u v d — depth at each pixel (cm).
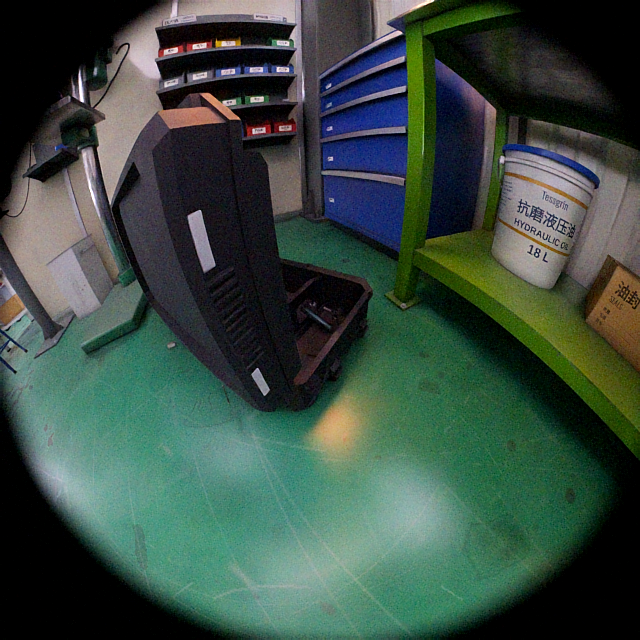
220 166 8.9
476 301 39.2
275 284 16.9
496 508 16.6
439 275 46.8
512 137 47.0
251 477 26.0
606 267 21.7
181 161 6.7
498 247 47.3
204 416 34.6
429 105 27.7
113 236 57.0
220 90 62.0
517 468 21.2
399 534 17.6
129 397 33.3
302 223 129.6
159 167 6.1
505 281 40.0
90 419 23.3
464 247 54.6
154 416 31.5
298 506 22.6
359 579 11.5
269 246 14.9
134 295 63.3
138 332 53.2
